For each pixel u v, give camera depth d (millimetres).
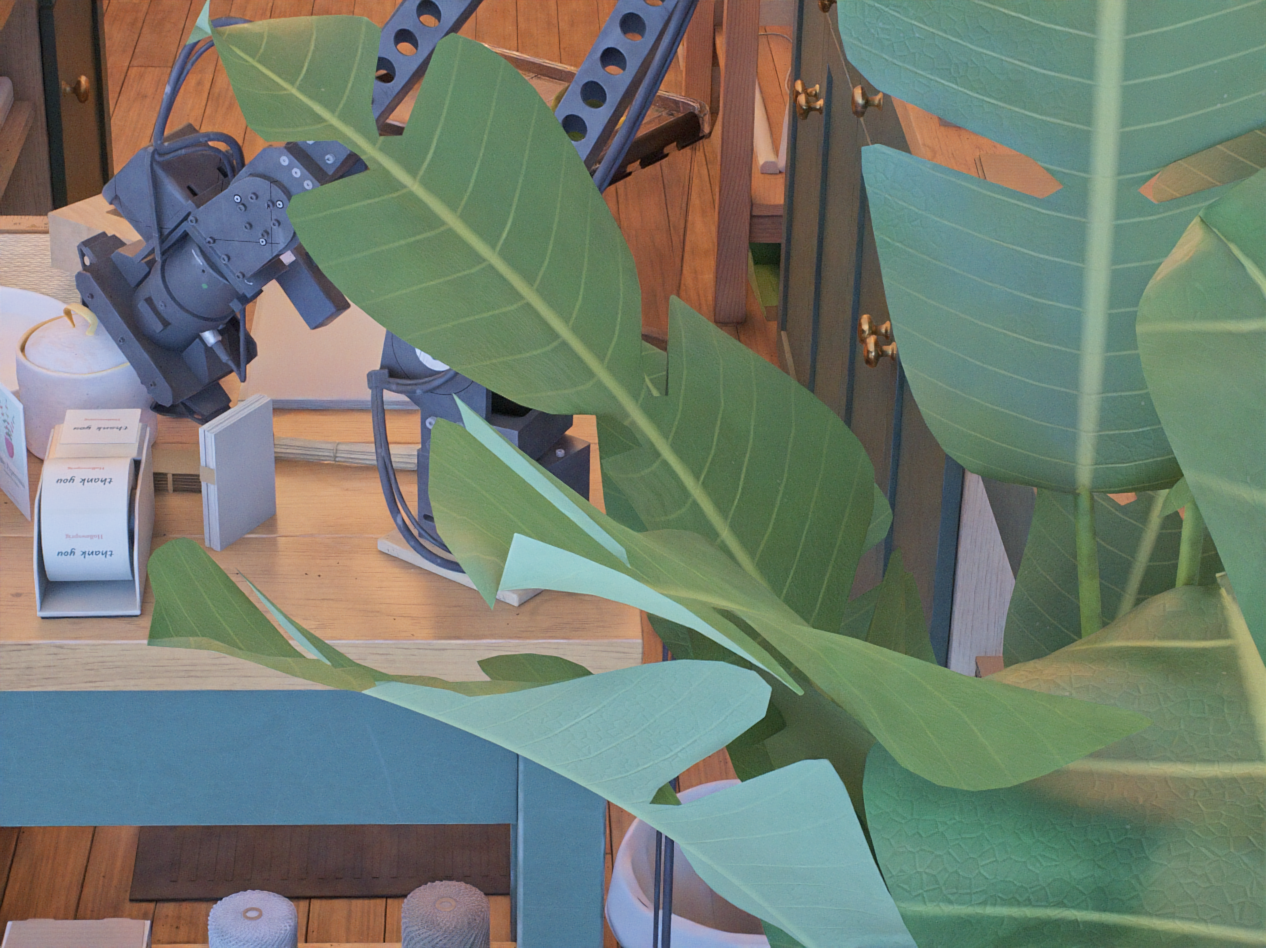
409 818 1929
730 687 1084
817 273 3637
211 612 1079
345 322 2215
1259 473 662
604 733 1120
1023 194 1305
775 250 4600
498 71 1404
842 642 955
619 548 1057
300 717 1887
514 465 1014
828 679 871
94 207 2269
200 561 1105
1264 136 1500
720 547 1340
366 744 1899
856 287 3254
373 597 1852
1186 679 1008
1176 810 956
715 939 2463
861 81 3180
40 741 1887
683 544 1195
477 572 832
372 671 1171
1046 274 1301
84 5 3730
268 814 1922
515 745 1143
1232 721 989
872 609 1579
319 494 1977
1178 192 1514
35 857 3111
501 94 1399
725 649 1278
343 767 1907
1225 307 696
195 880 3071
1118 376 1291
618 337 1366
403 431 2066
